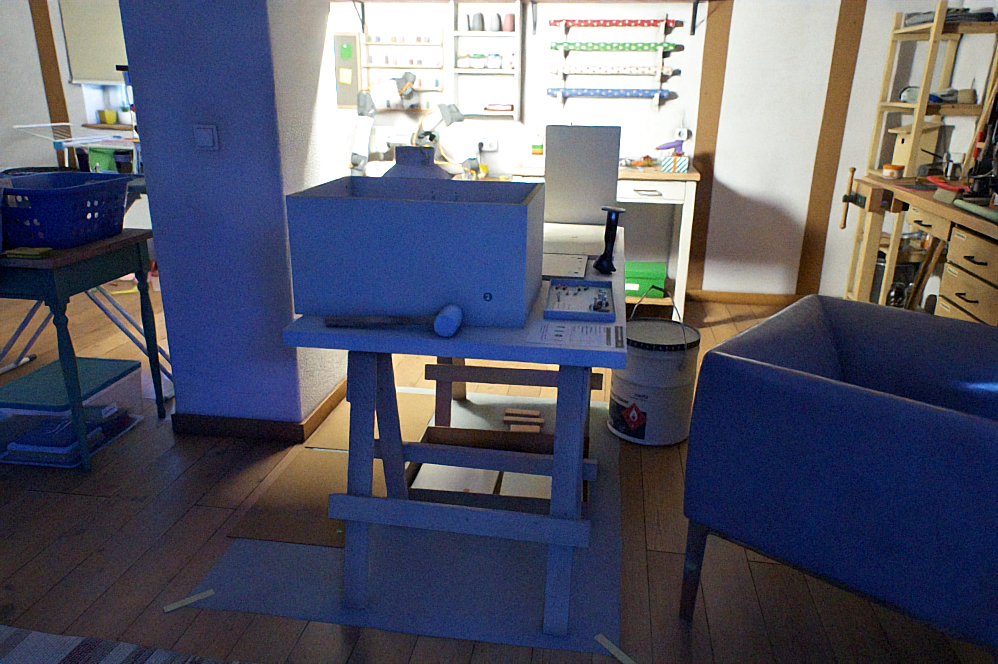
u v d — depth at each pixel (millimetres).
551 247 2439
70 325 4021
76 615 1876
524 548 2153
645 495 2448
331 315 1740
